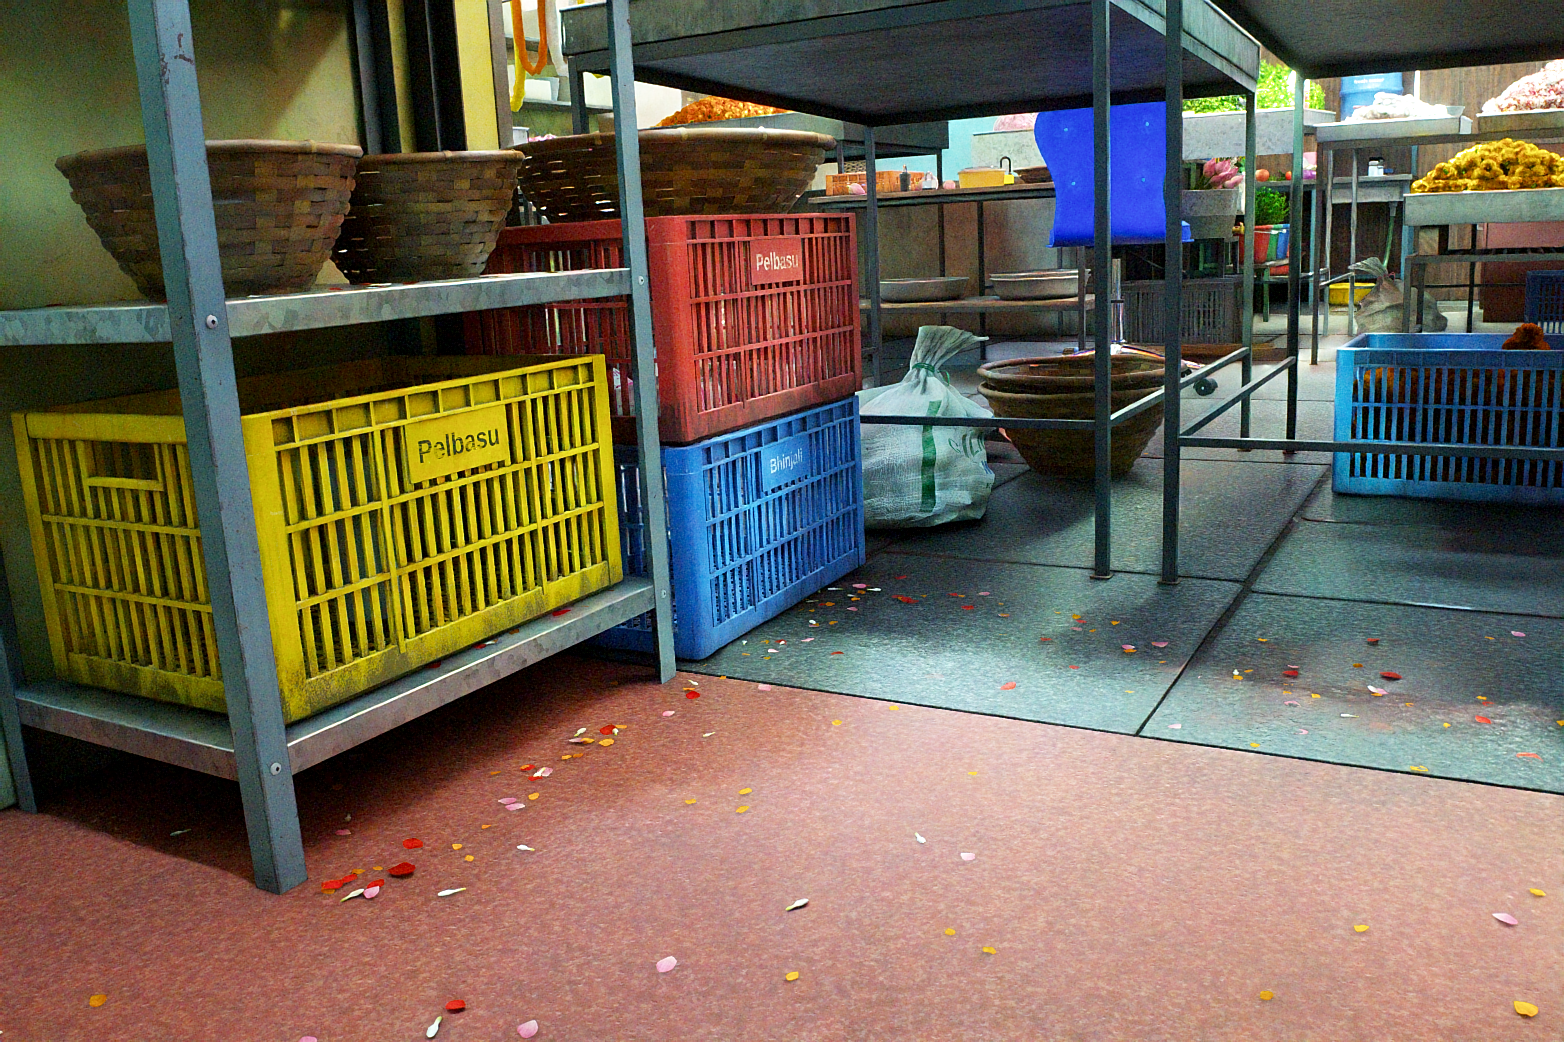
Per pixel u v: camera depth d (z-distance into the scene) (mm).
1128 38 2308
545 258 1915
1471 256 4064
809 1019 915
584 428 1530
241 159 1120
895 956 990
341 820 1280
